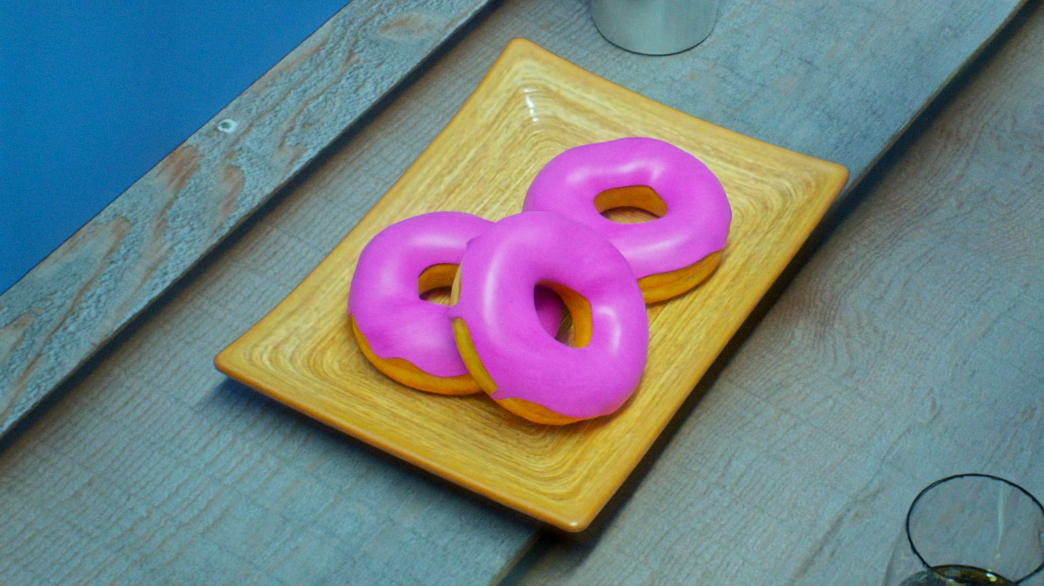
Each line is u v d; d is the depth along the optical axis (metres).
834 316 1.477
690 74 1.606
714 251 1.452
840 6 1.655
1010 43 1.640
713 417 1.423
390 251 1.418
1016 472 1.408
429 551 1.353
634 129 1.538
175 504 1.364
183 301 1.459
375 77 1.589
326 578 1.338
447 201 1.498
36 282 1.463
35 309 1.450
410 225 1.433
